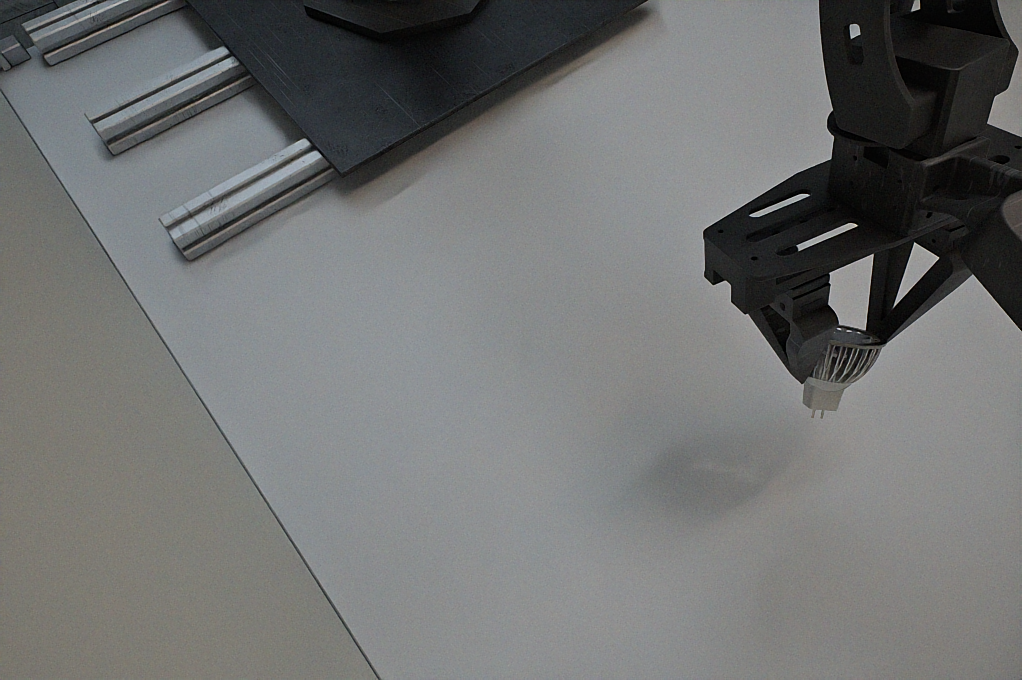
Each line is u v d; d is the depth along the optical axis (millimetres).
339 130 576
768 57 667
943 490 470
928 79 241
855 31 683
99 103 640
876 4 230
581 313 535
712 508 465
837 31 248
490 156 610
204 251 559
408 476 475
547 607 436
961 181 255
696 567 447
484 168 603
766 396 503
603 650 424
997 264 228
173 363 500
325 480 474
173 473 288
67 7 657
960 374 510
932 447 484
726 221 309
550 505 466
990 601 437
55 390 220
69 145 616
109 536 182
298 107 588
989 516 462
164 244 566
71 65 664
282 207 581
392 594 440
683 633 429
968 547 453
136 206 585
